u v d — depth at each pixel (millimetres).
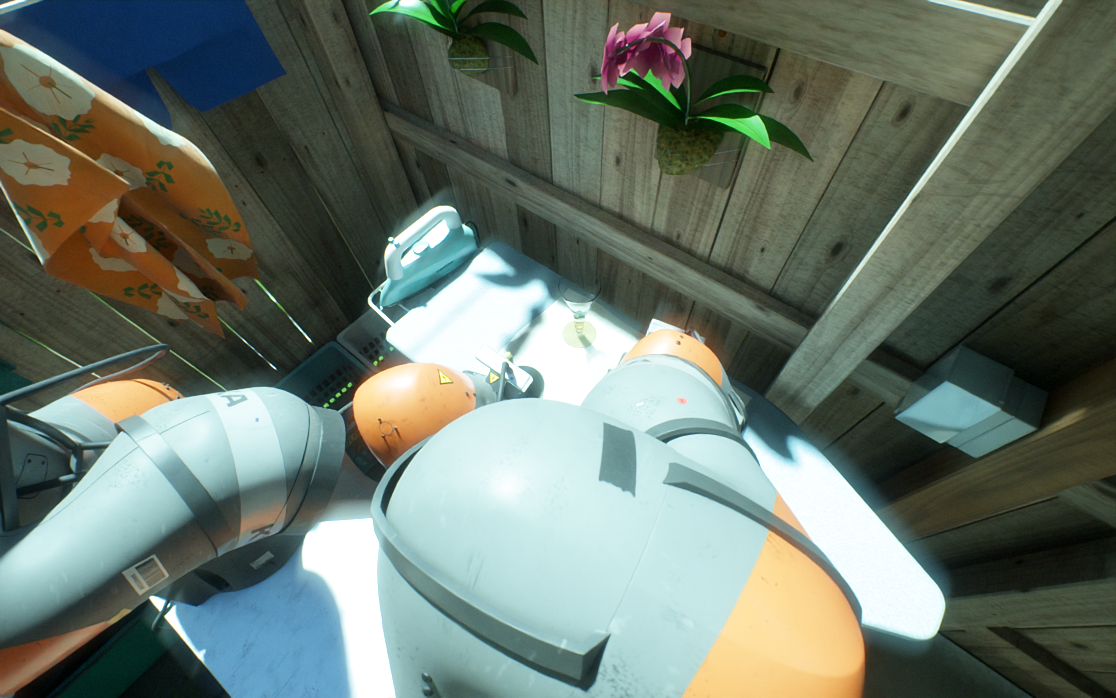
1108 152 498
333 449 417
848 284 661
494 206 1368
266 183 1266
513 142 1114
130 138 728
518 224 1354
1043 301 633
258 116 1168
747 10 587
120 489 326
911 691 1372
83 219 682
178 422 360
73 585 299
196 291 858
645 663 156
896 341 821
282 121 1216
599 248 1120
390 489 238
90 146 715
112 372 1209
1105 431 572
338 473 416
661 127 746
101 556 309
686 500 186
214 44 935
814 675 161
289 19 1113
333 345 1688
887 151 629
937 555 1164
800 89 645
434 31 1026
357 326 1747
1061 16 374
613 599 161
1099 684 1107
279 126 1218
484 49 905
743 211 838
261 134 1194
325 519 443
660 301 1173
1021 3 466
